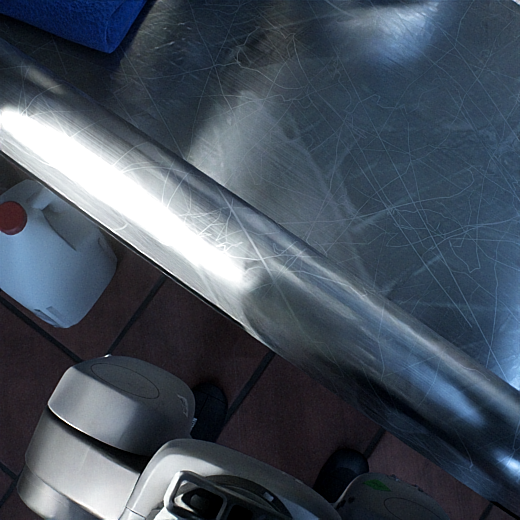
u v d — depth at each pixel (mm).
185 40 448
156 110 438
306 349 354
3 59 370
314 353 352
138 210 356
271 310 348
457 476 398
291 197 426
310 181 428
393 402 341
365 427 1248
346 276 349
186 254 356
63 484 539
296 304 343
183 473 432
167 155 362
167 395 611
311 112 437
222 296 375
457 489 1223
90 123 362
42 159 372
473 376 336
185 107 438
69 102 365
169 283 1303
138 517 483
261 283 346
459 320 410
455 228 421
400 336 338
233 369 1271
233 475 489
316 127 435
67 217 1126
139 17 451
